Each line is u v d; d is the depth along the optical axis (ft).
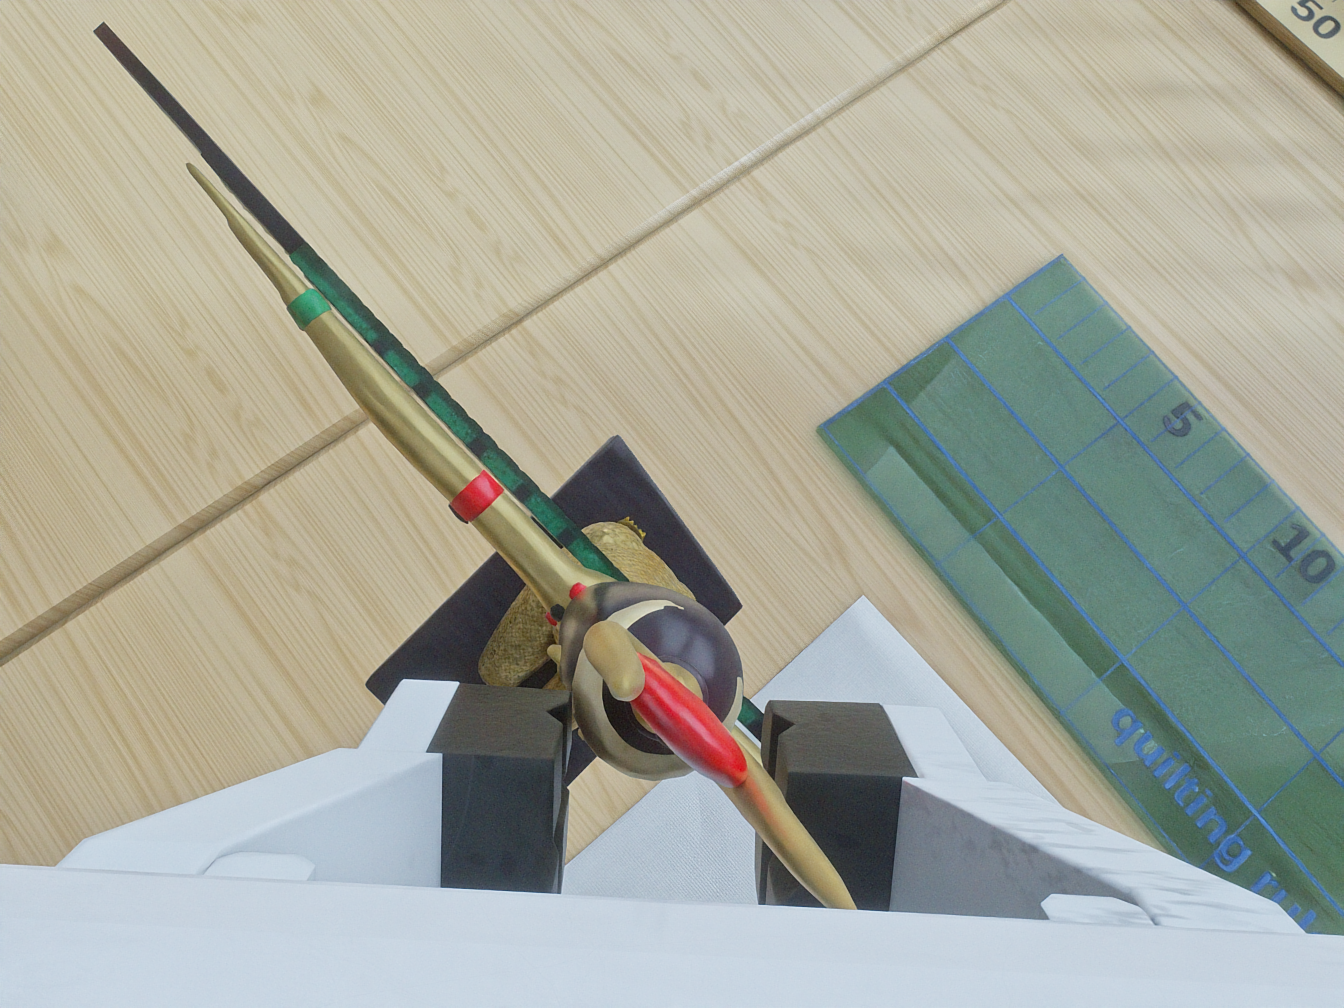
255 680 0.906
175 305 1.007
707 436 1.012
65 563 0.923
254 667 0.909
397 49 1.119
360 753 0.255
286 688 0.906
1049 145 1.153
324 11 1.127
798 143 1.126
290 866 0.198
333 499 0.962
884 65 1.168
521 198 1.076
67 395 0.971
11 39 1.083
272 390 0.989
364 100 1.096
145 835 0.206
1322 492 1.049
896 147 1.135
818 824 0.261
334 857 0.230
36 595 0.913
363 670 0.917
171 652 0.907
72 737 0.879
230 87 1.088
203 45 1.101
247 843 0.209
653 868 0.883
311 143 1.075
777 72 1.152
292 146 1.072
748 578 0.972
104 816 0.863
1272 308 1.112
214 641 0.913
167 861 0.197
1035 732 0.950
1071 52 1.195
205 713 0.894
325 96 1.094
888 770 0.261
